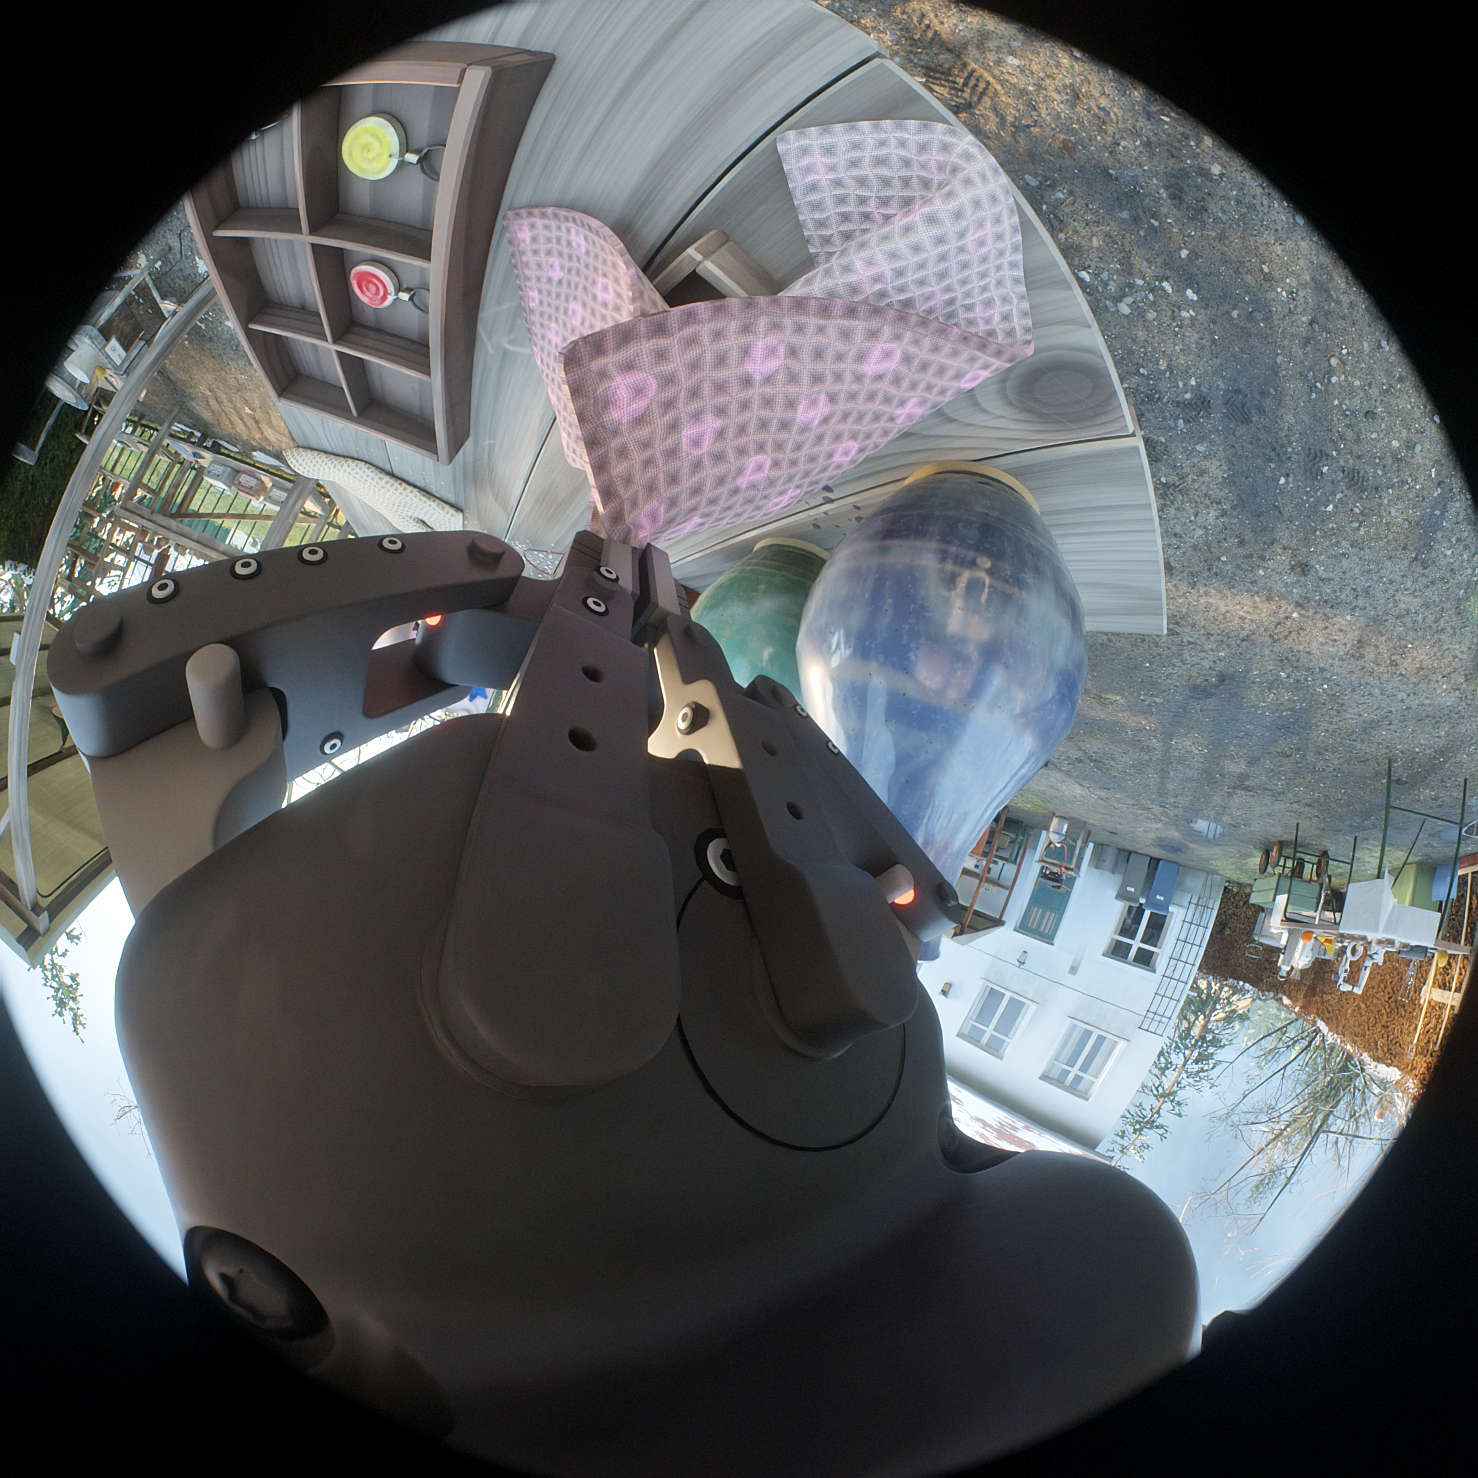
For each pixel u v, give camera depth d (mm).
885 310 59
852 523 208
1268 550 431
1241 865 2828
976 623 102
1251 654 729
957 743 112
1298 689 638
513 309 106
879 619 116
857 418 91
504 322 113
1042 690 103
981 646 102
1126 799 2828
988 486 121
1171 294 175
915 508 121
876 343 68
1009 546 104
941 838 121
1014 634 101
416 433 183
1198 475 449
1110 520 119
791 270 79
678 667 62
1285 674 653
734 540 273
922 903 66
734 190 53
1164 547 690
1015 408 99
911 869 67
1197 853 3365
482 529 374
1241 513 428
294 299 59
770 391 76
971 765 113
